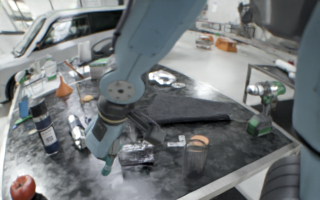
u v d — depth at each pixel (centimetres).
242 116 83.6
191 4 14.9
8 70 246.2
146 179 61.3
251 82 324.7
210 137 73.4
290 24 337.2
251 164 64.6
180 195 57.4
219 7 761.7
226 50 509.7
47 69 122.6
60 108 95.1
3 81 253.4
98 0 473.1
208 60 409.6
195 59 410.1
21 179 54.8
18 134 84.1
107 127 38.0
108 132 38.6
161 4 14.9
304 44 12.8
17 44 451.9
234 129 76.9
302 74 14.0
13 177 64.9
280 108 196.4
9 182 63.4
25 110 91.0
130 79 26.0
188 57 421.9
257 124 70.6
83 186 60.5
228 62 411.4
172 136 74.0
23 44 458.2
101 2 479.9
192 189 58.6
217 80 316.6
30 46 246.0
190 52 464.0
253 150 69.0
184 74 117.2
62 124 84.0
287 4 332.6
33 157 70.9
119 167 64.8
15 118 97.7
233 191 122.8
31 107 54.2
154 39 19.6
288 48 412.1
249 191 164.0
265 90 57.7
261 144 71.3
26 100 88.3
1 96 268.3
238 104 91.0
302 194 21.4
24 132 84.3
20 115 91.4
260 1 392.0
